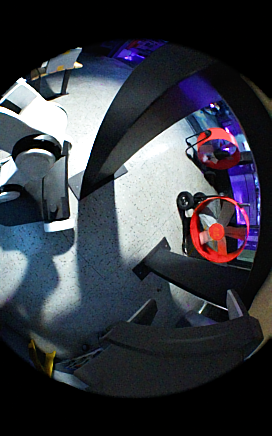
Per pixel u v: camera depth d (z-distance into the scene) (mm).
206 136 935
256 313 89
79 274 708
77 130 652
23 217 400
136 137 293
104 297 798
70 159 659
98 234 787
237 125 4162
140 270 955
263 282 174
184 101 136
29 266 512
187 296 1465
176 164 1206
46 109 104
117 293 859
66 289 646
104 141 301
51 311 545
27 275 492
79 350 568
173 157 1183
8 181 220
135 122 188
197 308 1832
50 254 608
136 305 962
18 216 382
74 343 569
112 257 841
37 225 565
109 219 827
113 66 626
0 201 252
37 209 446
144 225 982
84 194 717
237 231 758
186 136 1385
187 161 1335
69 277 668
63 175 493
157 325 1162
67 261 669
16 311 329
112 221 839
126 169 869
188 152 1367
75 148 667
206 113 2509
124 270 893
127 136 252
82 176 702
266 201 124
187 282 583
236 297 55
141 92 117
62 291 627
